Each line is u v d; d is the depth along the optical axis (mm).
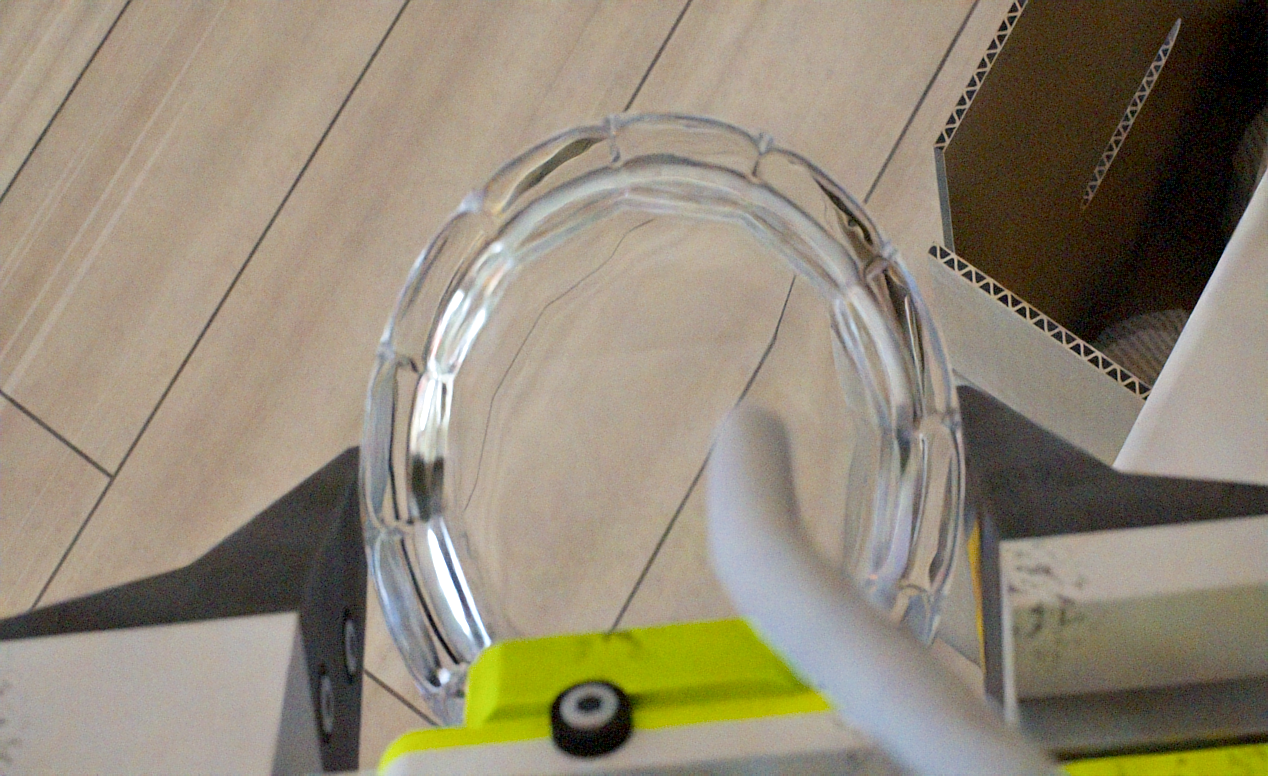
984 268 1130
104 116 1603
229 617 312
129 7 1623
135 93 1606
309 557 325
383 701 1484
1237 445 494
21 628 315
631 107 1578
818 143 1561
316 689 315
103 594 321
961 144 1035
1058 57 1103
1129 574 296
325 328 1552
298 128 1591
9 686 302
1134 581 294
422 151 1580
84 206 1587
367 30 1606
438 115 1586
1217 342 500
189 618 313
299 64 1603
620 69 1585
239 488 1527
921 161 1553
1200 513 308
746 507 158
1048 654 296
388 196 1573
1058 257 1268
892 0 1585
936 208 1544
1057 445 334
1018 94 1074
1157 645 295
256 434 1536
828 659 154
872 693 153
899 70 1571
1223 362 499
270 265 1566
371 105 1591
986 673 334
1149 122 1342
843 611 154
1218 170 1529
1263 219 507
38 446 1544
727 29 1588
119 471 1536
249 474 1529
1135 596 292
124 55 1614
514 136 1578
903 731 152
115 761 289
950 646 1464
